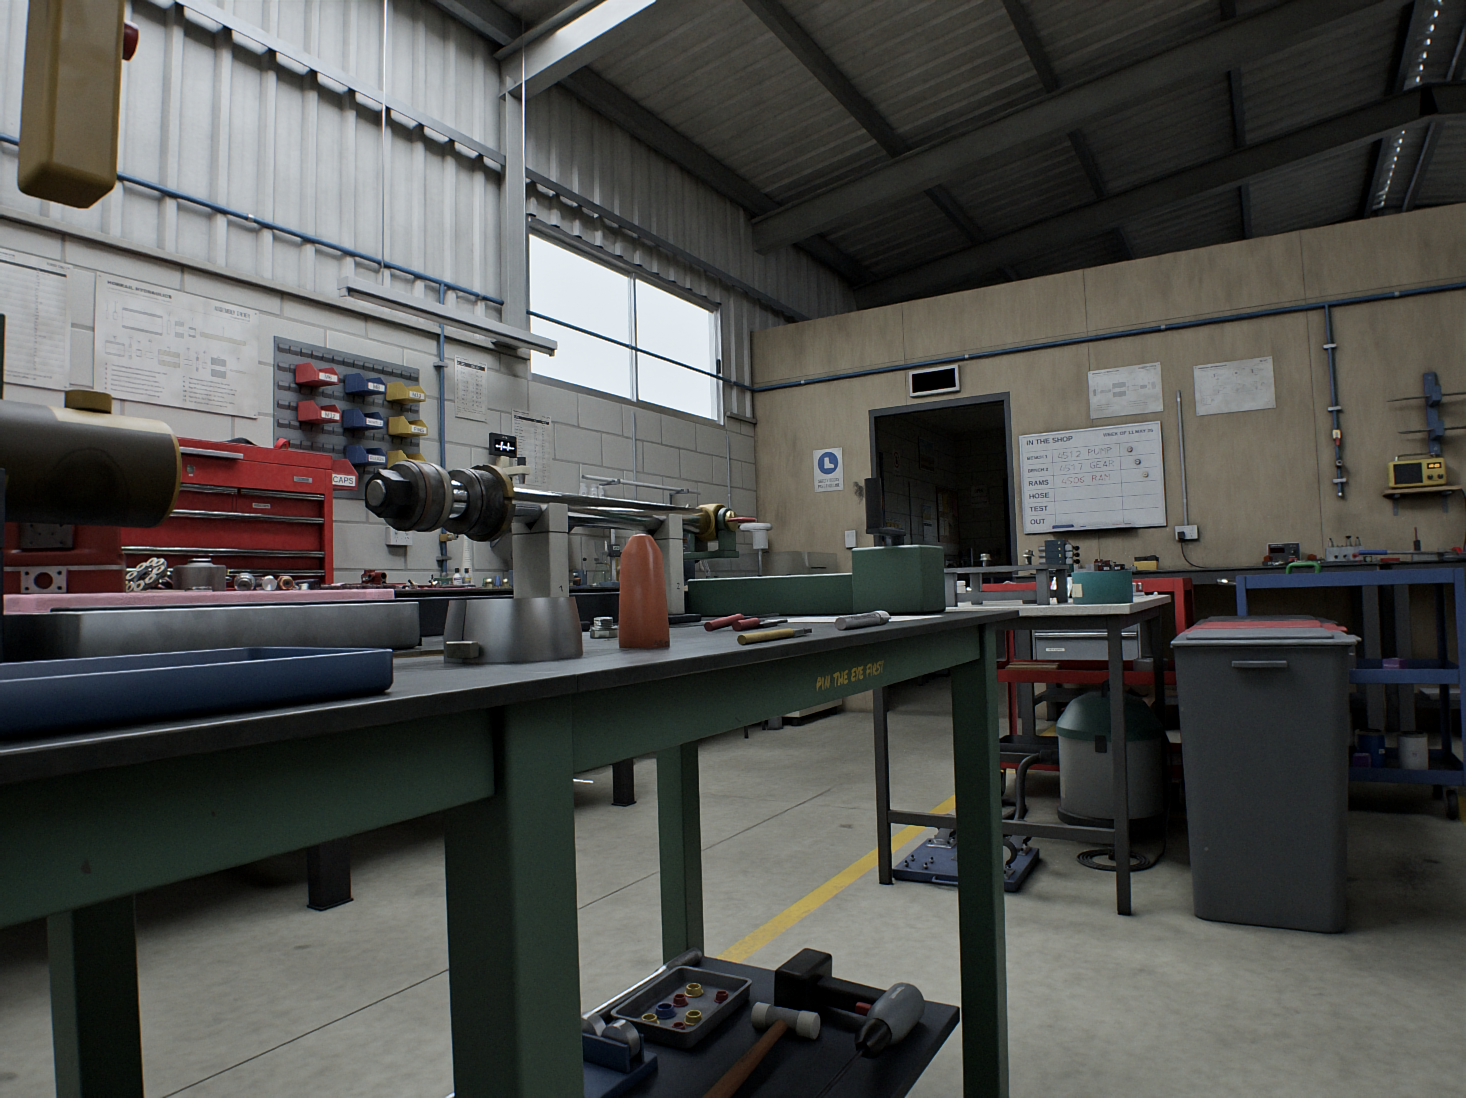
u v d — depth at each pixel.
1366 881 2.442
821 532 6.529
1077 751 2.993
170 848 0.378
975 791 1.428
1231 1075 1.517
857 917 2.379
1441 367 4.681
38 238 2.812
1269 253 5.114
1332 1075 1.491
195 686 0.378
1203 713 2.234
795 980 1.393
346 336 3.819
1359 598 4.779
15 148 2.760
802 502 6.611
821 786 3.993
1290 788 2.139
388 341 4.007
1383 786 3.511
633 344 5.654
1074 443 5.642
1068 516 5.652
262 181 3.494
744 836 3.217
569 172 5.137
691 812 1.730
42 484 0.672
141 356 3.082
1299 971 1.908
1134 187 7.284
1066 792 3.045
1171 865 2.688
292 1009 1.897
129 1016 0.862
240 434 3.395
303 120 3.670
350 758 0.458
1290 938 2.089
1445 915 2.157
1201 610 5.267
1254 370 5.143
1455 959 1.904
